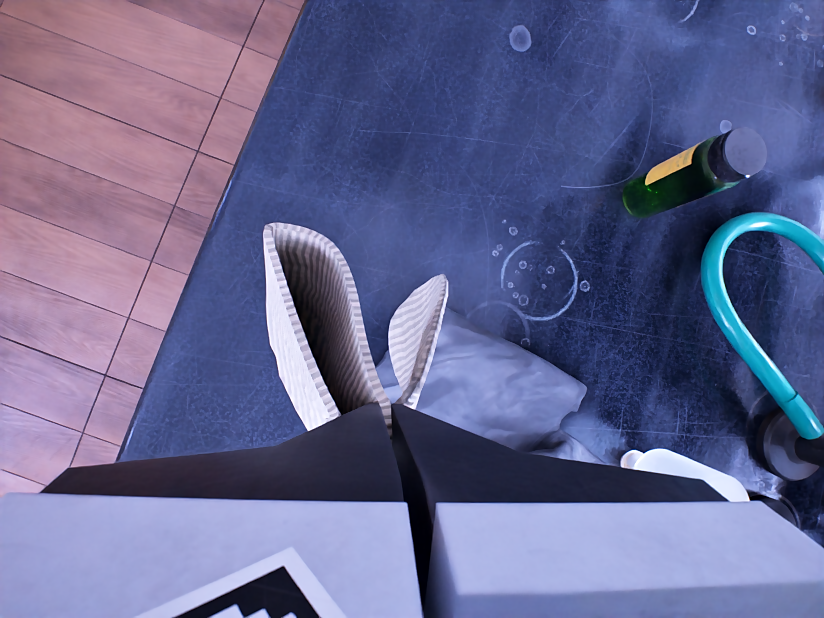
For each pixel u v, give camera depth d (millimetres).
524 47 340
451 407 323
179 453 304
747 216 342
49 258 1046
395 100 327
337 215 320
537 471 57
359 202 322
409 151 327
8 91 1045
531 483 53
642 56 351
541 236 337
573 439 330
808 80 368
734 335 321
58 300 1046
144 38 1084
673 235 349
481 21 336
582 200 341
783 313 358
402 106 328
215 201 1093
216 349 308
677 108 353
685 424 346
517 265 334
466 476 53
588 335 339
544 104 340
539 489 51
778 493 353
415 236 326
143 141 1078
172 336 306
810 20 370
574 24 345
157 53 1087
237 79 1107
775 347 356
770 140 361
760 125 361
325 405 103
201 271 309
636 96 349
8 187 1039
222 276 310
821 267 339
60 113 1057
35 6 1056
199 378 306
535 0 342
